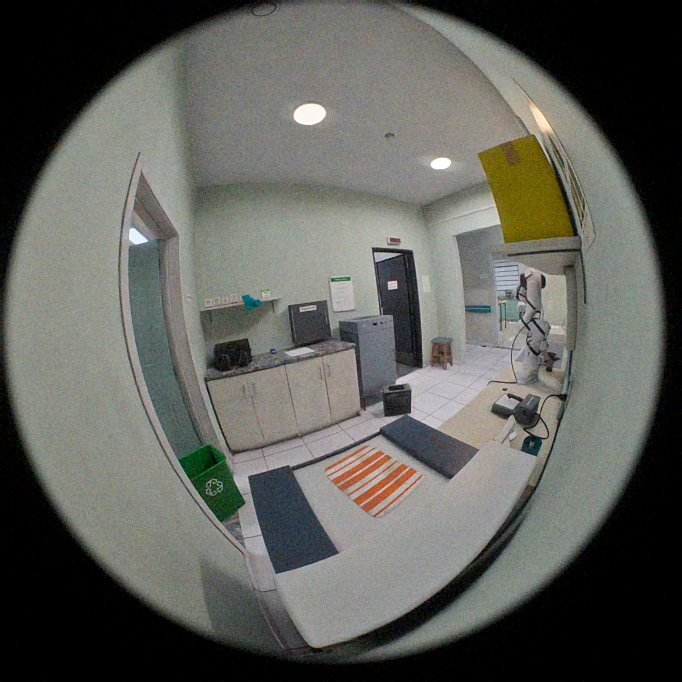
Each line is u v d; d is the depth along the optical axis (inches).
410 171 84.63
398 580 5.50
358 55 18.69
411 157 71.62
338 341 97.77
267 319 92.09
